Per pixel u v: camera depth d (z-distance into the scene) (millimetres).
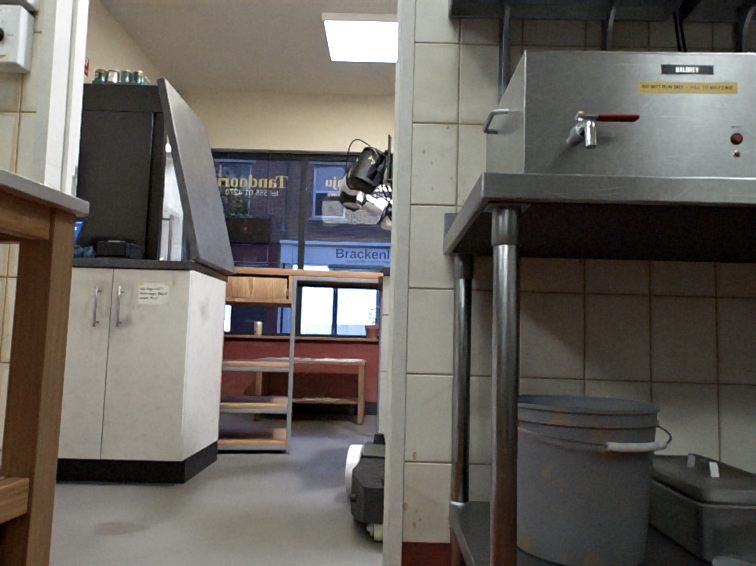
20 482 501
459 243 1311
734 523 1065
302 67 4925
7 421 518
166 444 2583
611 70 981
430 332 1506
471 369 1497
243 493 2498
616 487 1022
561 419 1035
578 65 982
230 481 2697
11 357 523
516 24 1572
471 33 1571
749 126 970
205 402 2913
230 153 5499
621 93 977
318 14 4116
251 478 2764
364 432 4215
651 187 903
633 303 1507
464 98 1557
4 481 498
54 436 536
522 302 1510
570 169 968
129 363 2614
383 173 2339
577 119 932
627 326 1502
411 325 1508
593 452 1020
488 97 1556
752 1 1501
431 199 1535
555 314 1507
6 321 1519
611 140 971
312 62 4830
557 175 906
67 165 1630
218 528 2040
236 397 3723
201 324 2814
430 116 1554
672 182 903
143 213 3372
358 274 3490
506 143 1118
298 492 2537
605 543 1020
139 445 2584
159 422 2591
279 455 3315
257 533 1999
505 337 912
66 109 1643
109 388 2606
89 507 2250
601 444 993
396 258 1520
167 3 4043
